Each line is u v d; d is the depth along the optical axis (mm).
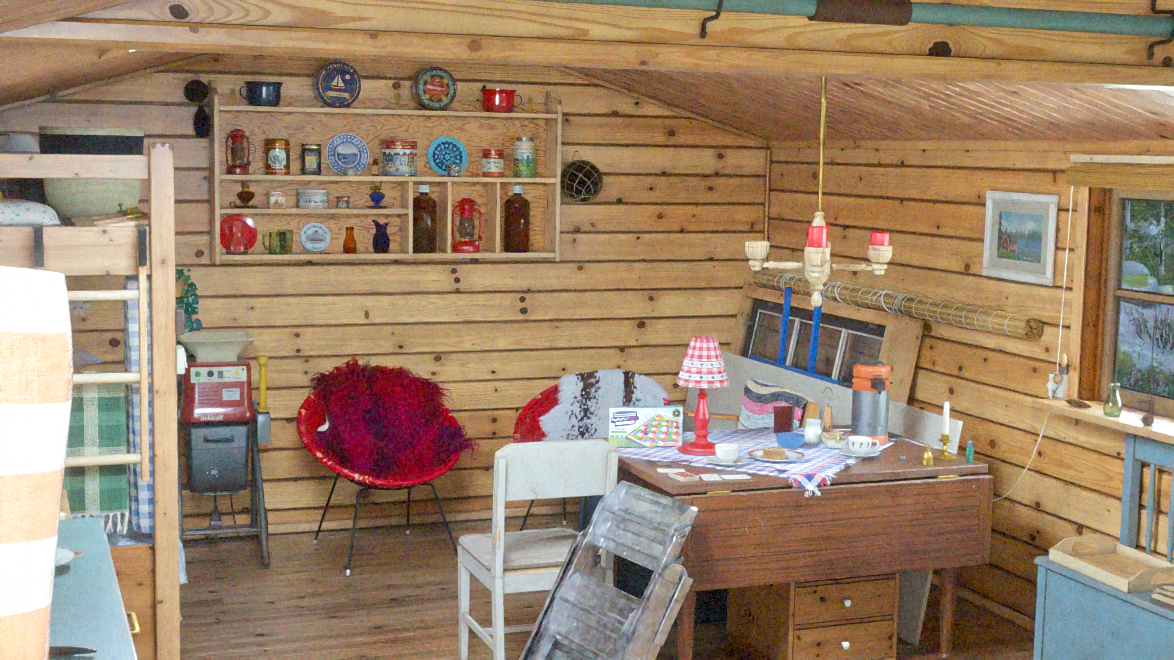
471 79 7082
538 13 2307
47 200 5474
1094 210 5385
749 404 6409
